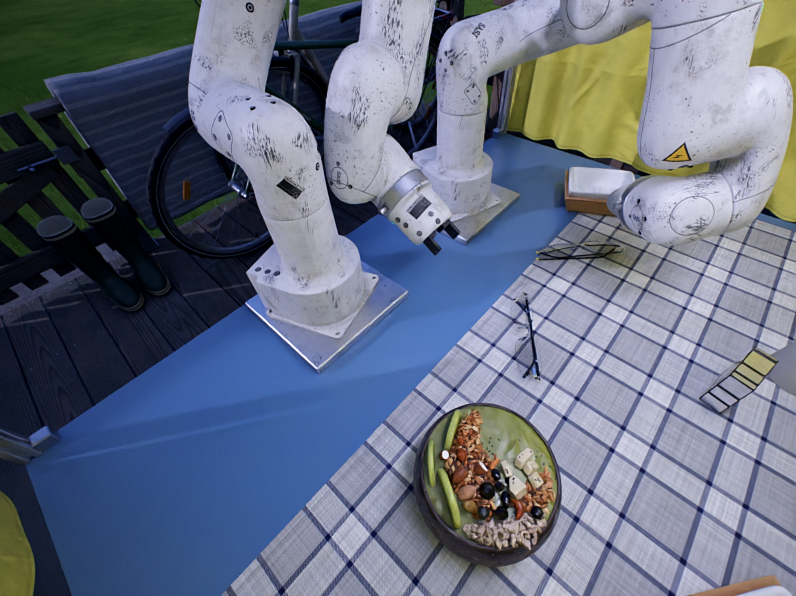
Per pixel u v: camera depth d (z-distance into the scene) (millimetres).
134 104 1489
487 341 499
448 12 1803
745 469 380
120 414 454
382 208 472
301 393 461
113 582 342
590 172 688
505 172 783
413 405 443
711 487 370
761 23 546
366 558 344
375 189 442
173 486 395
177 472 405
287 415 443
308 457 409
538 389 449
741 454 390
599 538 347
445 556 343
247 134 330
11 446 396
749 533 344
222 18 362
